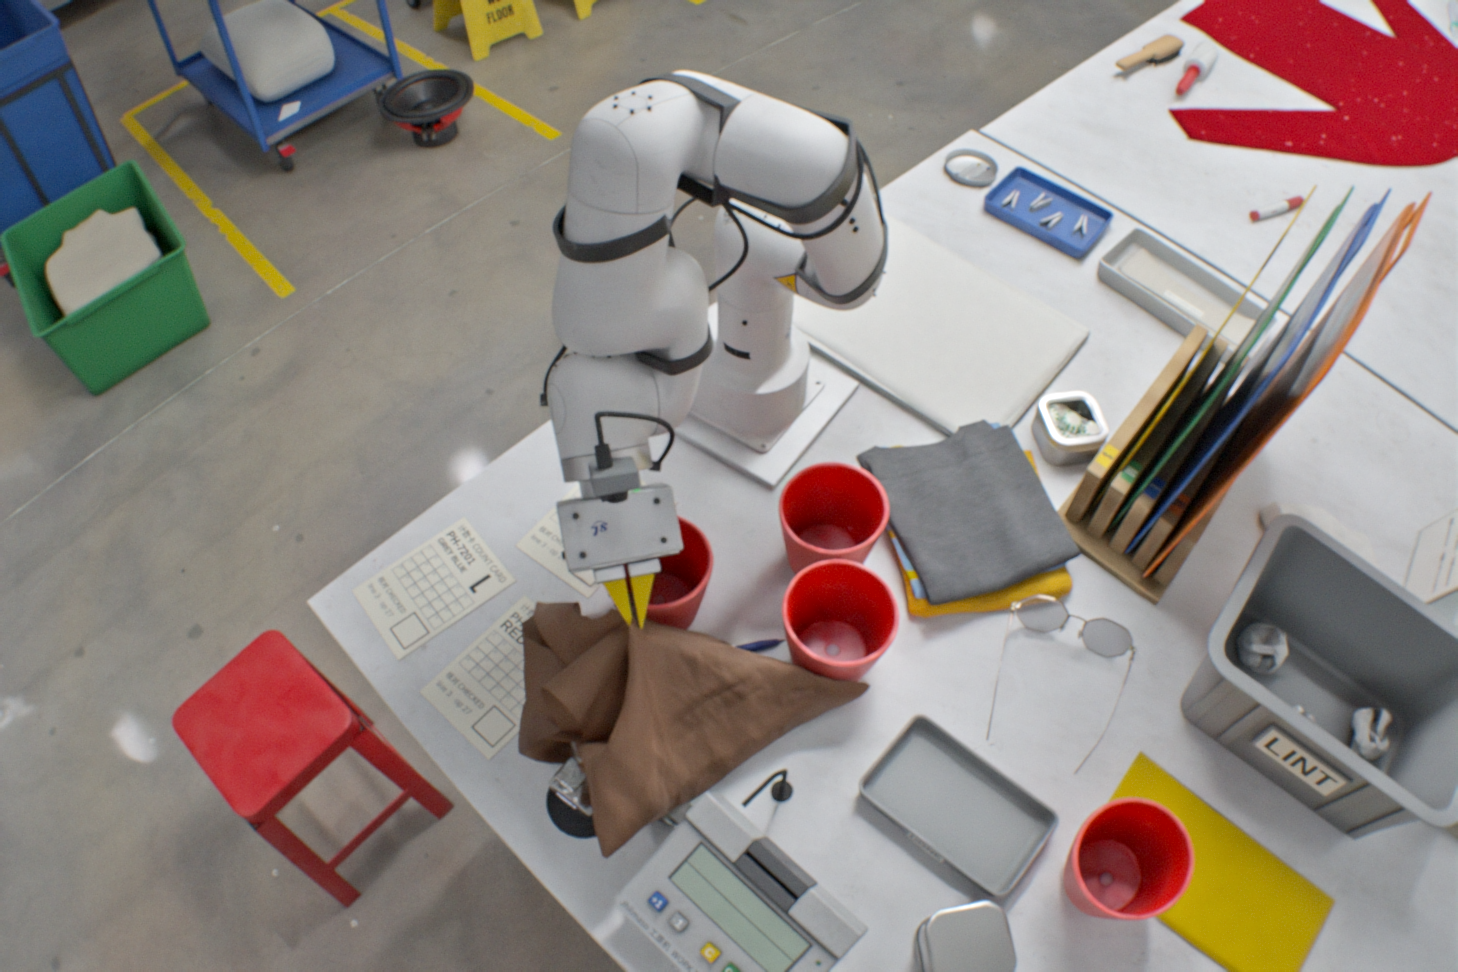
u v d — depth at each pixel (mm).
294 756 1307
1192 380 1009
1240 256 1290
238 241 2699
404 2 3604
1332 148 1464
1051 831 796
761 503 1036
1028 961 750
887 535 1011
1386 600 808
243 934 1553
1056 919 771
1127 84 1566
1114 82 1567
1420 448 1078
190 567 2025
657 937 722
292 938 1556
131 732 1782
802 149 652
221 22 2376
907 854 813
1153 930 758
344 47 3082
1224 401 1072
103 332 2219
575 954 1563
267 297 2545
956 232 1301
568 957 1560
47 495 2144
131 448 2231
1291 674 897
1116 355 1166
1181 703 879
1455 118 1573
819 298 862
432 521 1024
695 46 3295
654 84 669
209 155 2995
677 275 729
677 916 719
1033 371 1130
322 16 3578
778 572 986
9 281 2577
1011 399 1103
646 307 715
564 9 3496
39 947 1499
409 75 2926
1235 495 1037
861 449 1078
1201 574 976
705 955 703
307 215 2759
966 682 911
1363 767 698
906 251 1255
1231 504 1030
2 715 1785
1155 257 1269
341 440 2237
